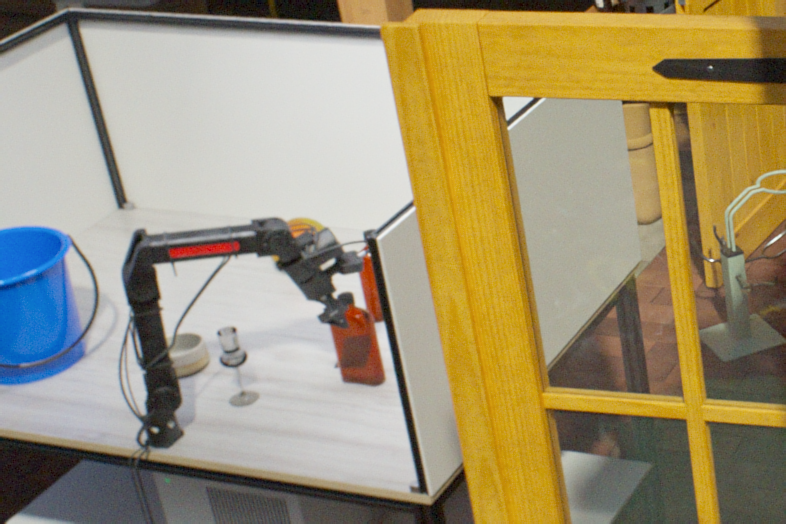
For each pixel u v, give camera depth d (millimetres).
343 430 3386
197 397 3540
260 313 3847
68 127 4218
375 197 4129
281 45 4013
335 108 4045
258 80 4084
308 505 3729
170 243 3223
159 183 4344
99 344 3773
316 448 3335
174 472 3387
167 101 4210
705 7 5034
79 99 4244
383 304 2986
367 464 3272
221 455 3338
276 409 3475
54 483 4677
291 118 4104
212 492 3772
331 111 4053
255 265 4063
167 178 4327
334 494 3267
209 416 3470
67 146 4220
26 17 6000
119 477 4269
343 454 3309
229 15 6732
